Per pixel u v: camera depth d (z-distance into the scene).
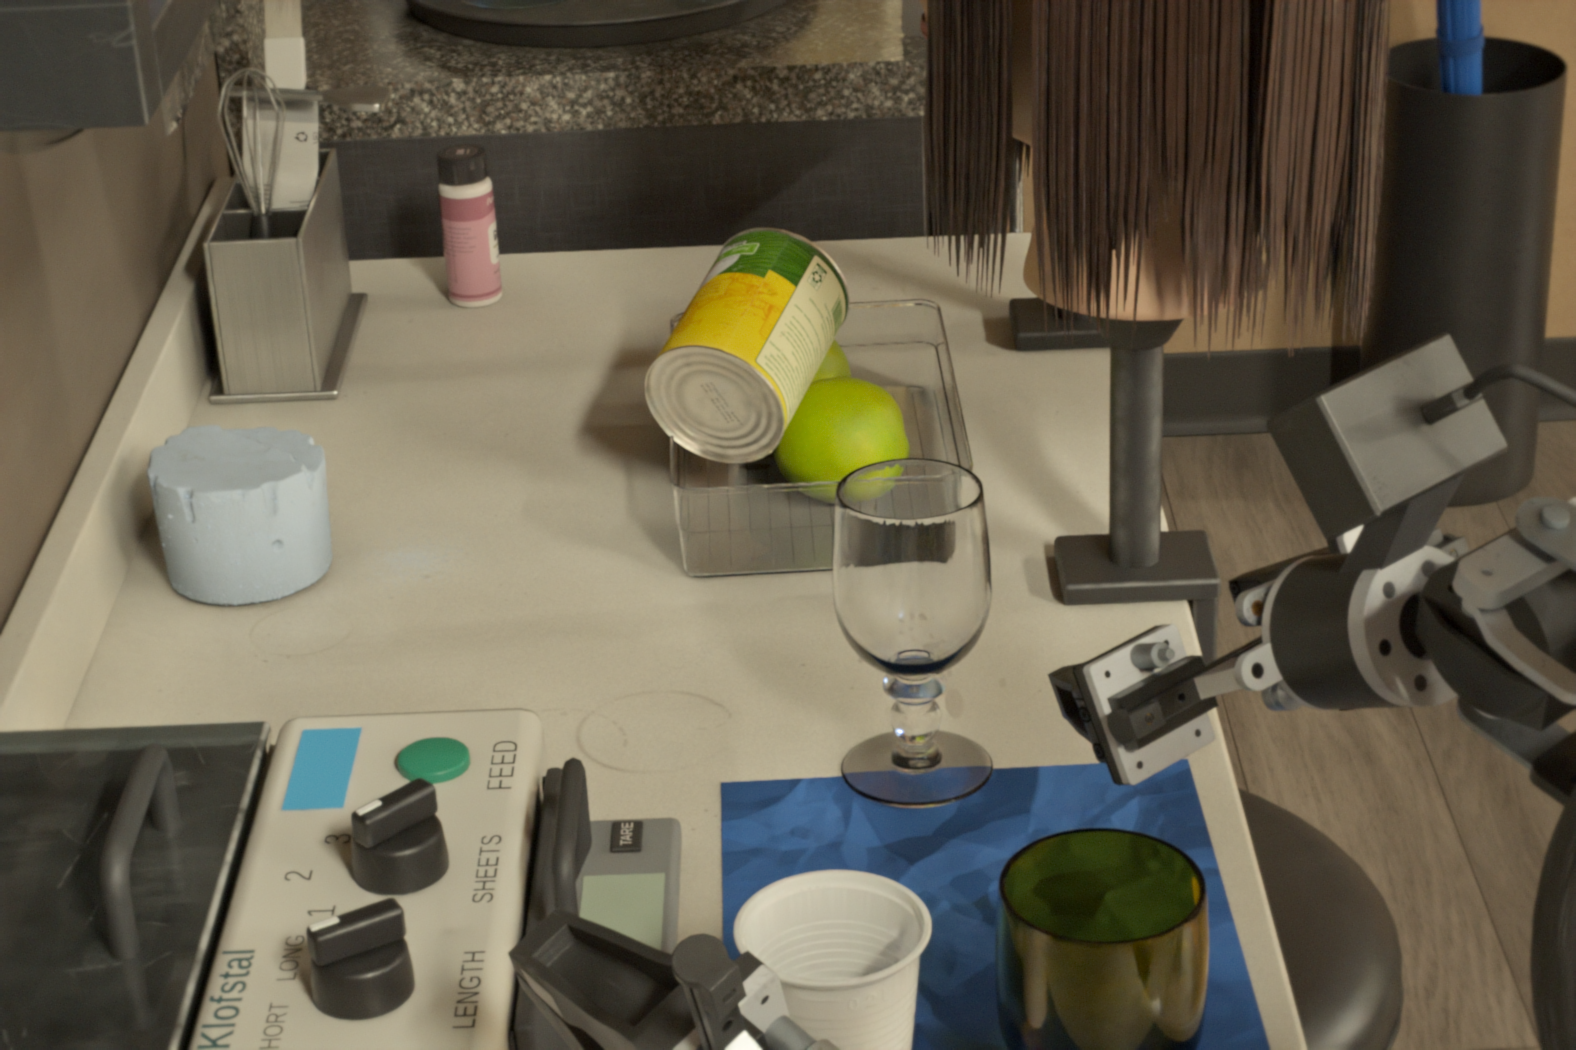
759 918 1.062
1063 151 1.271
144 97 0.675
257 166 1.719
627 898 1.211
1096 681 1.041
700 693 1.389
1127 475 1.432
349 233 1.951
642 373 1.720
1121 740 1.037
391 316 1.813
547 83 1.904
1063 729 1.346
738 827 1.283
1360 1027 1.641
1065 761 1.322
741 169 1.932
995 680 1.388
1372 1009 1.654
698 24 1.955
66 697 1.390
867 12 1.993
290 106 1.706
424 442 1.649
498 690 1.399
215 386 1.715
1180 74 1.252
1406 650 1.016
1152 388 1.411
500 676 1.411
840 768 1.324
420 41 1.977
